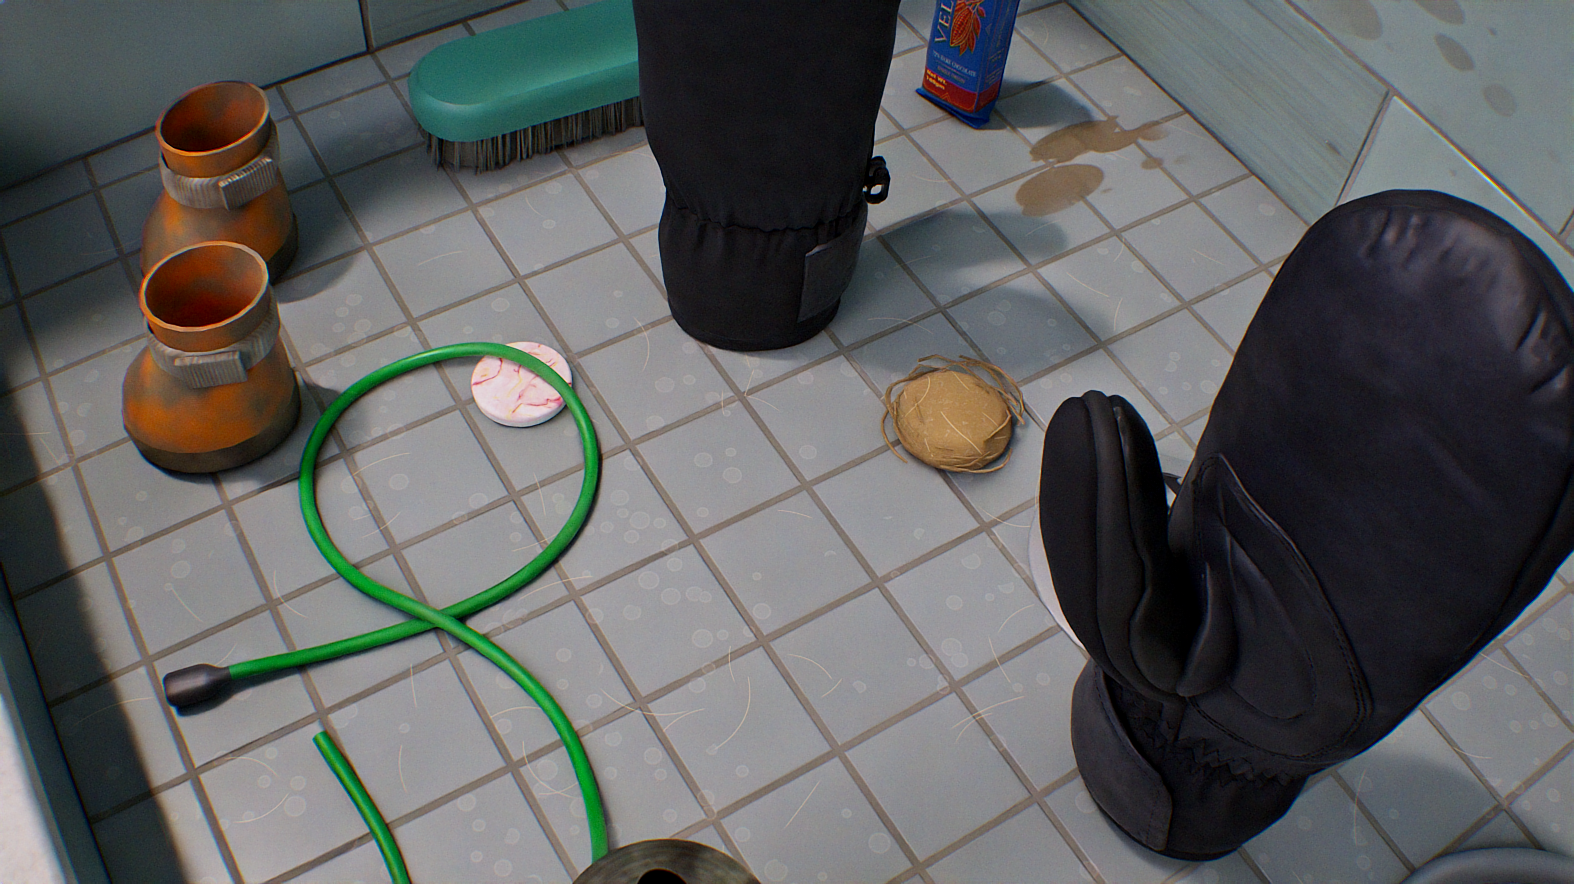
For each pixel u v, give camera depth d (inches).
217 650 20.03
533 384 22.91
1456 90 22.46
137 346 23.12
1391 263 11.95
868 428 23.22
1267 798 17.40
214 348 19.90
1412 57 22.98
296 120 26.52
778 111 20.13
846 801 19.49
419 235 24.98
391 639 20.23
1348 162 25.25
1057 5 30.22
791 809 19.36
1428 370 11.93
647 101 20.27
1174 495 22.81
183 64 25.48
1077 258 25.80
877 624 21.14
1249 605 15.20
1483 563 12.55
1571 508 11.72
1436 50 22.47
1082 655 21.07
